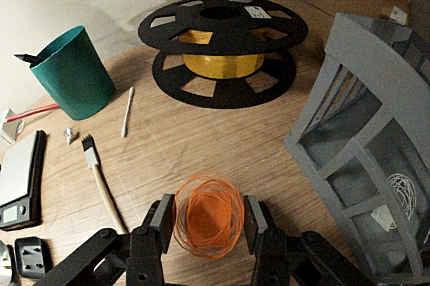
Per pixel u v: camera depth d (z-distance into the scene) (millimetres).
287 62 211
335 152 139
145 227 80
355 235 90
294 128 133
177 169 150
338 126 152
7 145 183
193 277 105
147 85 210
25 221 111
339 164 94
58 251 112
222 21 156
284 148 152
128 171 152
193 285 102
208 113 178
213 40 134
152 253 63
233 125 168
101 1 192
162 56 238
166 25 162
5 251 96
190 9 186
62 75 135
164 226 88
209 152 156
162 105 189
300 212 122
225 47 126
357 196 115
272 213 125
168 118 179
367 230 98
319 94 90
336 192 121
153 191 141
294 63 210
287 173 140
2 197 120
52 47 151
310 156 140
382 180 62
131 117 185
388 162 124
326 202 118
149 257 56
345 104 153
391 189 58
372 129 62
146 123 179
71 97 159
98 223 128
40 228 123
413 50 152
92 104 183
